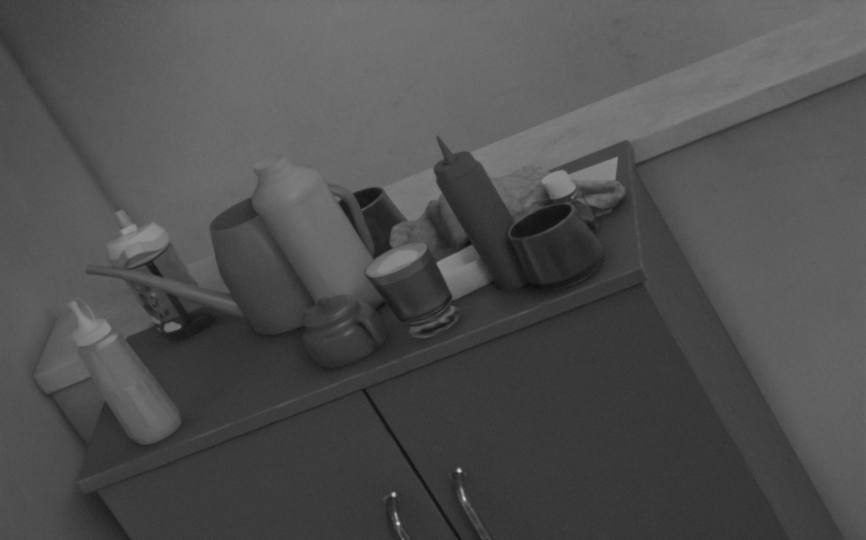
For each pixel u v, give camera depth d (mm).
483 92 3730
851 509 3301
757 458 2896
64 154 3738
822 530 3138
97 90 3748
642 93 3191
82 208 3703
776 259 3139
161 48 3715
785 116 3052
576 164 3049
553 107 3737
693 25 3671
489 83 3723
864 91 3033
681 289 2958
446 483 2828
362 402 2784
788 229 3120
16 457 3075
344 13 3680
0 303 3251
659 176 3093
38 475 3112
